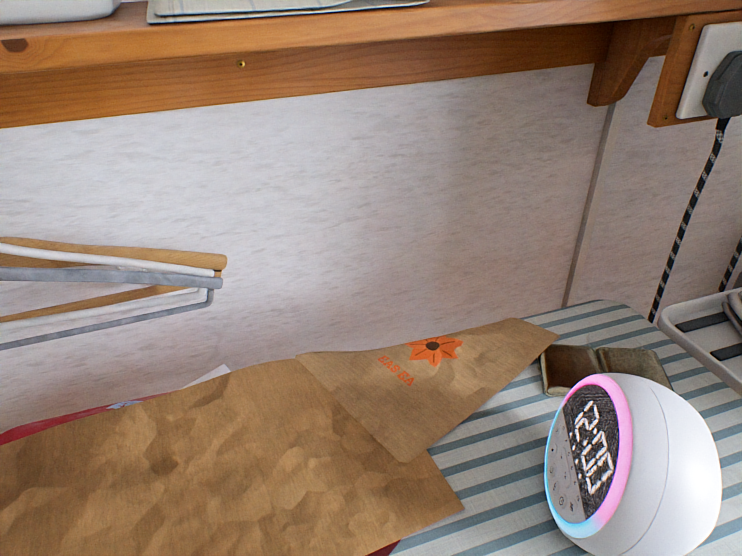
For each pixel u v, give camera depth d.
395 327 0.789
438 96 0.610
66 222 0.552
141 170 0.548
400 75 0.562
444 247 0.736
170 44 0.346
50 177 0.523
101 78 0.475
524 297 0.846
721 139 0.520
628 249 0.864
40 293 0.585
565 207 0.768
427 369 0.516
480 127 0.650
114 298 0.548
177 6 0.349
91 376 0.664
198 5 0.352
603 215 0.802
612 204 0.796
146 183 0.557
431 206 0.691
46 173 0.520
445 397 0.485
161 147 0.542
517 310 0.857
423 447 0.438
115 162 0.535
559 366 0.508
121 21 0.364
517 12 0.410
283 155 0.588
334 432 0.453
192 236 0.606
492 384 0.497
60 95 0.472
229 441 0.442
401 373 0.512
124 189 0.553
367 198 0.653
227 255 0.633
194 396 0.483
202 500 0.398
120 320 0.476
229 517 0.385
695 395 0.483
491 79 0.620
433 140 0.639
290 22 0.362
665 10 0.451
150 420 0.462
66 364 0.644
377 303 0.752
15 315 0.523
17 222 0.536
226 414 0.466
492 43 0.576
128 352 0.663
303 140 0.586
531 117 0.666
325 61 0.529
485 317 0.842
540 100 0.656
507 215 0.741
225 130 0.553
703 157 0.804
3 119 0.468
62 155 0.516
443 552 0.368
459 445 0.443
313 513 0.388
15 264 0.492
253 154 0.577
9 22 0.356
